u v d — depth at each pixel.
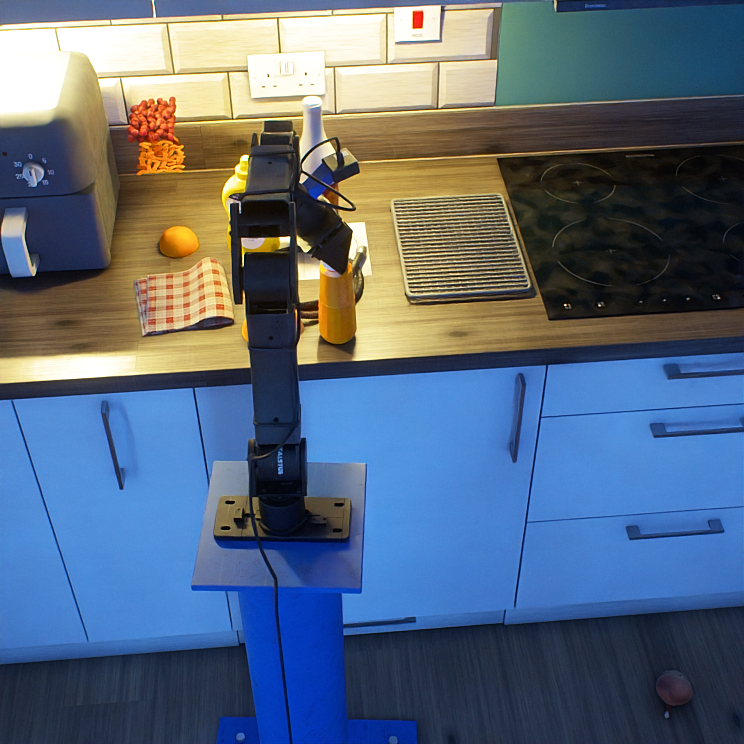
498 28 2.075
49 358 1.789
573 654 2.419
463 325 1.843
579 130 2.222
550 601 2.318
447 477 2.024
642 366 1.875
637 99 2.198
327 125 2.164
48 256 1.920
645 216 2.071
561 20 2.071
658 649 2.427
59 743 2.270
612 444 2.002
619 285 1.915
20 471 1.915
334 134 2.179
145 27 2.011
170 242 1.982
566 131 2.221
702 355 1.870
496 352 1.794
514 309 1.874
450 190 2.150
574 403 1.922
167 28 2.018
